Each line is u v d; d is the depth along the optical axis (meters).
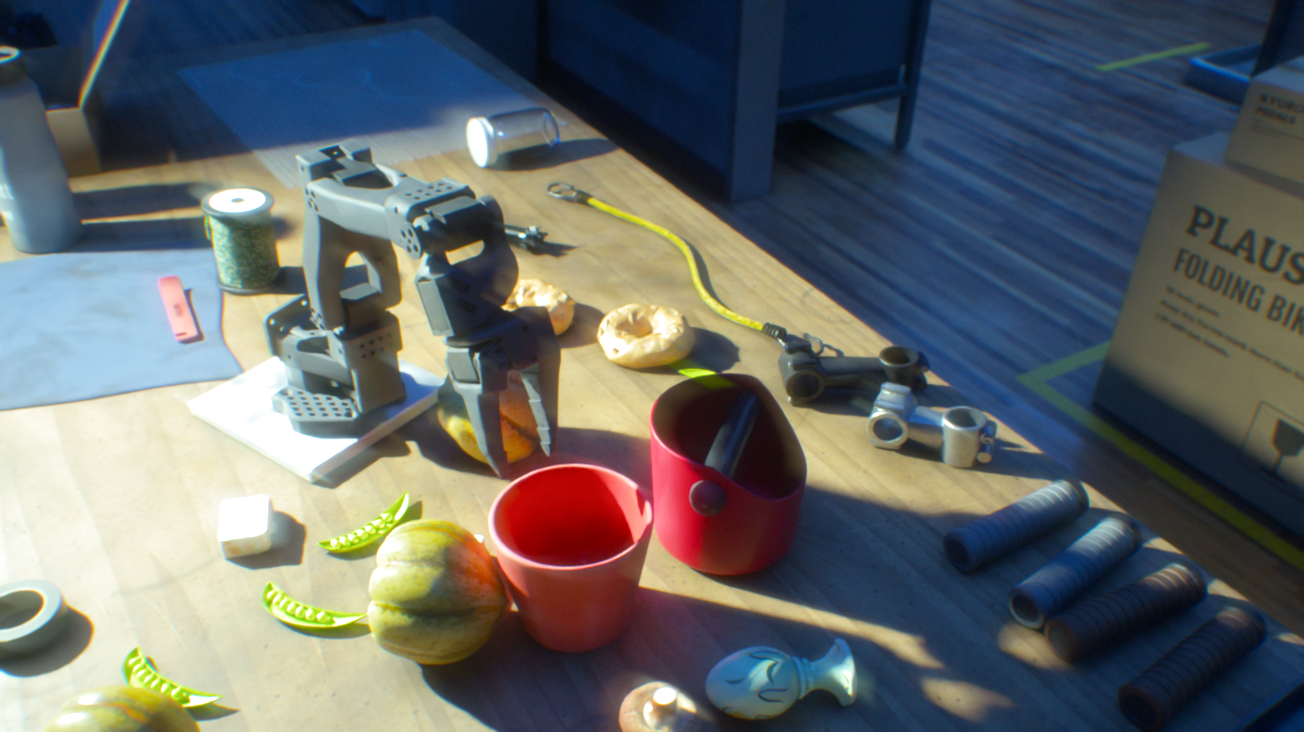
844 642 0.707
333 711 0.707
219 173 1.372
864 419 0.978
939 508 0.881
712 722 0.706
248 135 1.472
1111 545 0.806
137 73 1.657
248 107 1.554
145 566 0.810
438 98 1.599
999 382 2.552
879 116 3.908
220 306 1.109
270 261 1.131
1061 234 3.179
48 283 1.140
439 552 0.703
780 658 0.694
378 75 1.672
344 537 0.827
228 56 1.728
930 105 4.007
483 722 0.702
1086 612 0.749
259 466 0.906
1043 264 3.028
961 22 4.850
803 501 0.885
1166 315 2.256
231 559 0.817
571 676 0.734
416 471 0.905
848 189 3.400
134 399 0.979
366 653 0.747
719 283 1.172
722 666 0.694
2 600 0.759
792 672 0.692
